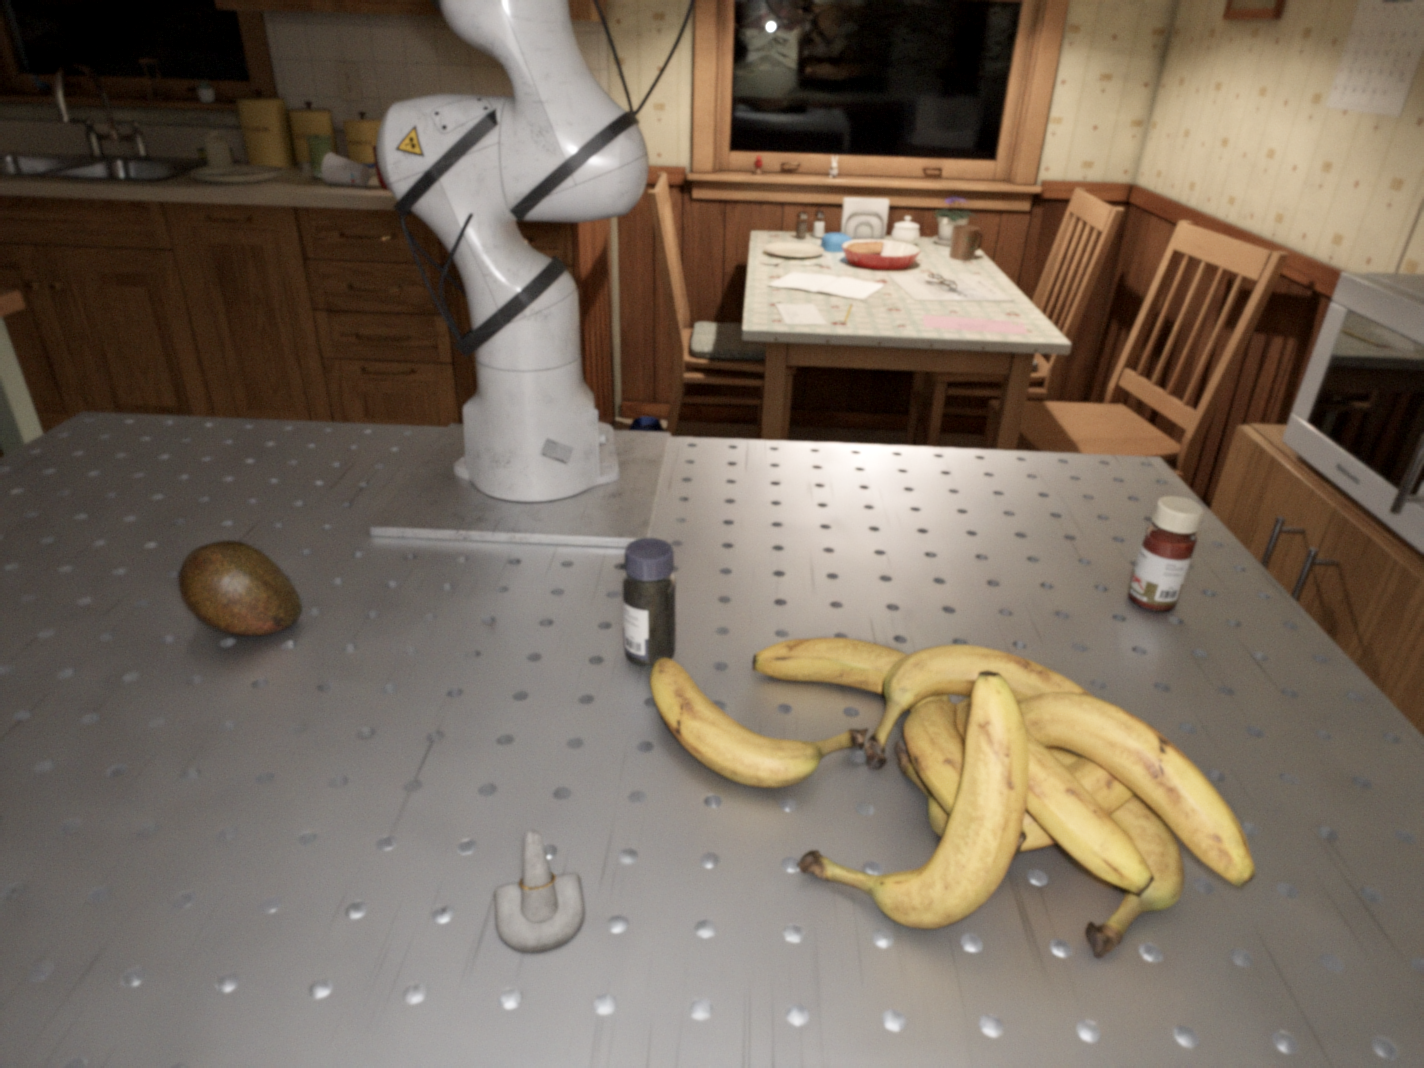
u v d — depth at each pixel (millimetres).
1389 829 619
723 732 634
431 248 2744
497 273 882
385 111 3143
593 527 938
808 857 563
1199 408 2269
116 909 536
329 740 667
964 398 3535
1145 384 2492
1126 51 2946
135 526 935
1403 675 1140
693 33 2987
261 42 3053
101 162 3056
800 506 1016
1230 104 2515
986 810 502
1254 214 2365
